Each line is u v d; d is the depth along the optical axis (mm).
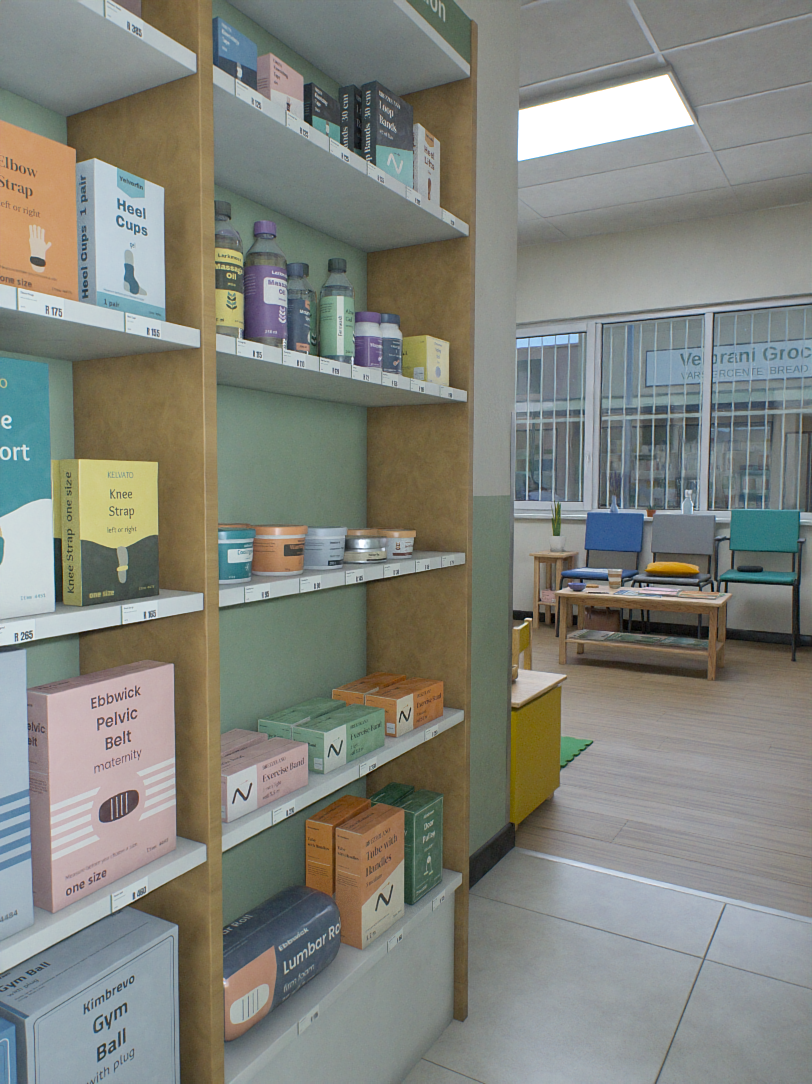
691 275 5687
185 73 916
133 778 901
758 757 3203
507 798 2368
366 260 1619
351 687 1475
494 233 2144
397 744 1359
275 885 1450
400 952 1427
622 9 3166
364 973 1327
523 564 6442
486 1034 1578
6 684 763
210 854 978
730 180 4926
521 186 5039
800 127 4195
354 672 1641
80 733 838
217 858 989
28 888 792
